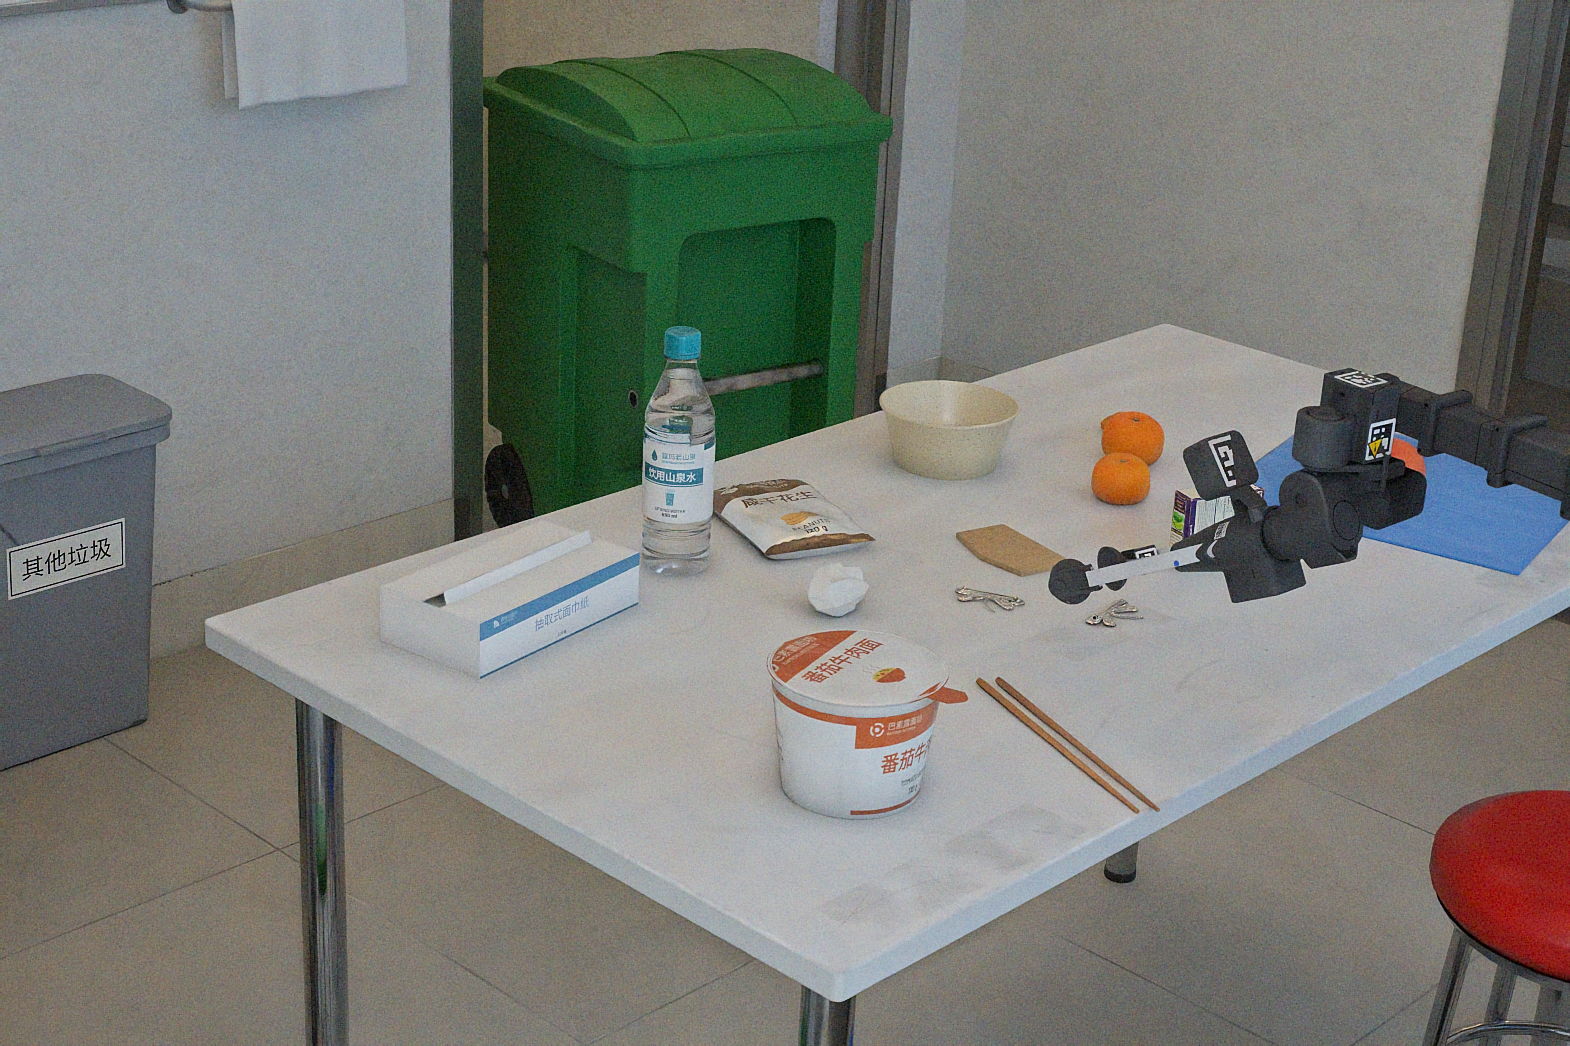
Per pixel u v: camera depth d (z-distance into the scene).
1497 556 2.384
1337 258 4.208
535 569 2.120
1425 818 3.430
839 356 3.995
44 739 3.393
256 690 3.630
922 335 4.840
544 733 1.943
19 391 3.352
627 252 3.714
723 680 2.048
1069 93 4.523
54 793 3.313
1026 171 4.637
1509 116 3.917
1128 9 4.388
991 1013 2.923
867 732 1.797
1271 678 2.103
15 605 3.280
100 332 3.483
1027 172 4.636
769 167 3.792
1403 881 3.262
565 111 3.822
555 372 3.970
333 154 3.686
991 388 2.584
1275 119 4.229
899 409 2.578
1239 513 1.981
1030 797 1.882
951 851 1.798
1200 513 2.298
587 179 3.774
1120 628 2.186
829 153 3.848
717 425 4.034
